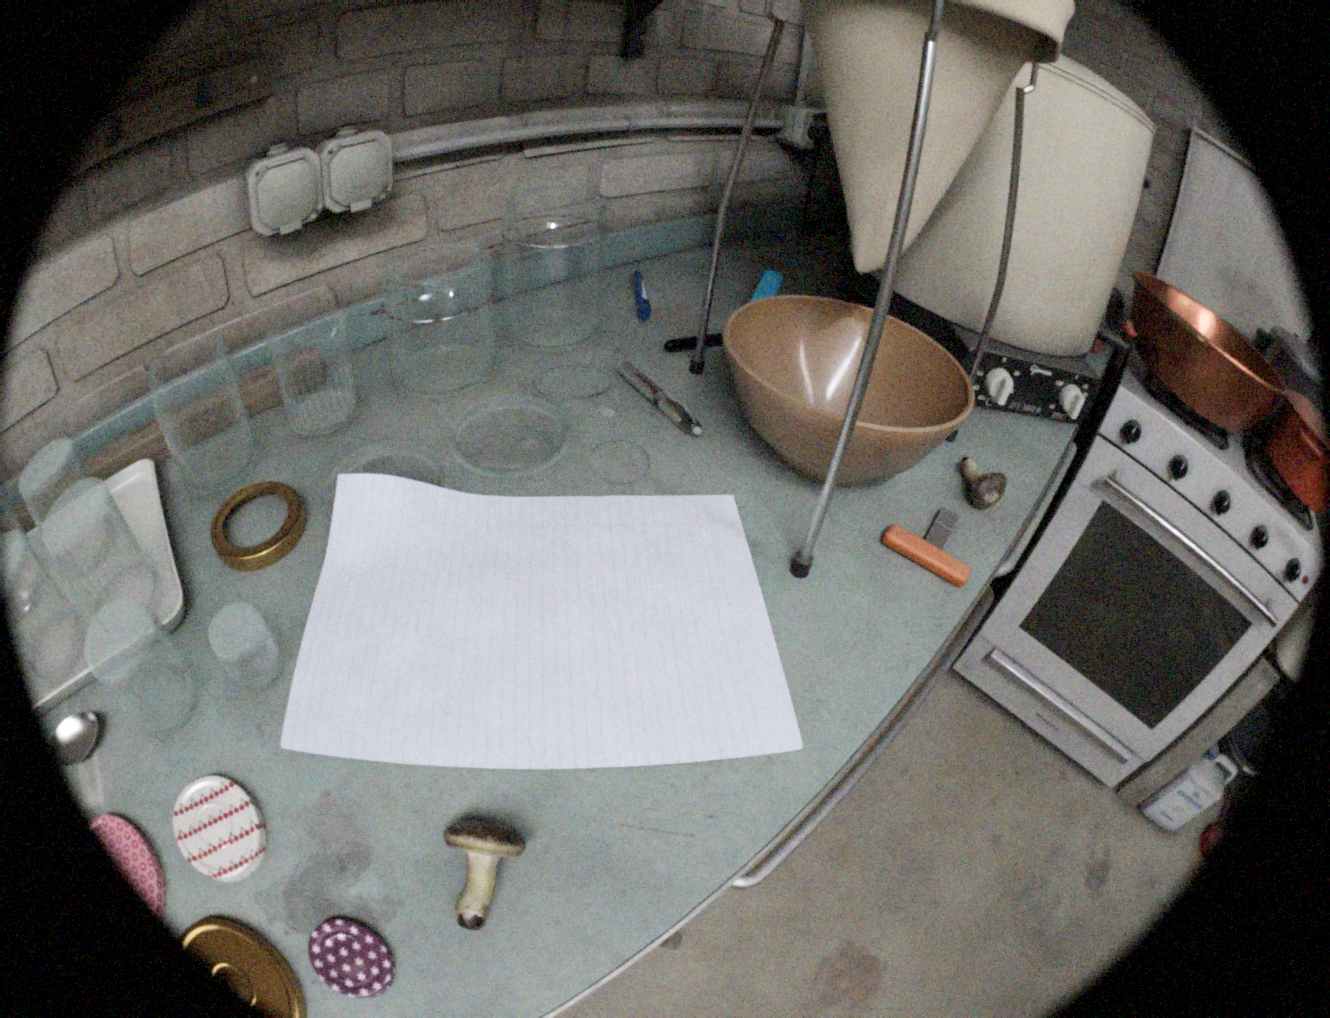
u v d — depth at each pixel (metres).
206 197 0.397
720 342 0.646
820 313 0.547
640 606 0.385
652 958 0.835
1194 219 0.888
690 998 0.771
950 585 0.419
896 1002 0.736
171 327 0.436
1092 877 0.882
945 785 1.132
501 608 0.372
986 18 0.229
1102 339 0.626
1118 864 0.890
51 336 0.321
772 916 0.912
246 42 0.328
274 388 0.501
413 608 0.363
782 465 0.508
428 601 0.368
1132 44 0.783
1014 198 0.398
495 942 0.215
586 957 0.216
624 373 0.576
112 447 0.394
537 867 0.251
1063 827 1.007
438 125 0.538
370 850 0.240
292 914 0.198
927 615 0.396
